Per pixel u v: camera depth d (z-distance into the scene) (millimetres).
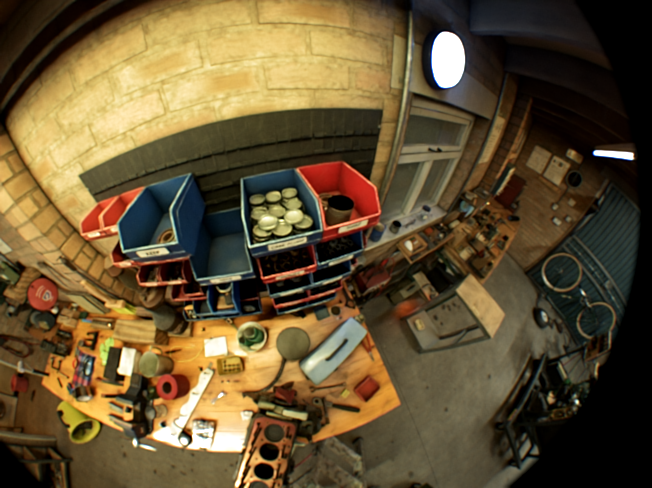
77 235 353
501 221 890
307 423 284
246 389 501
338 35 221
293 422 239
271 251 293
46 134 157
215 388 495
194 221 320
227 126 310
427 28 186
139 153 287
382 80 294
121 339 537
